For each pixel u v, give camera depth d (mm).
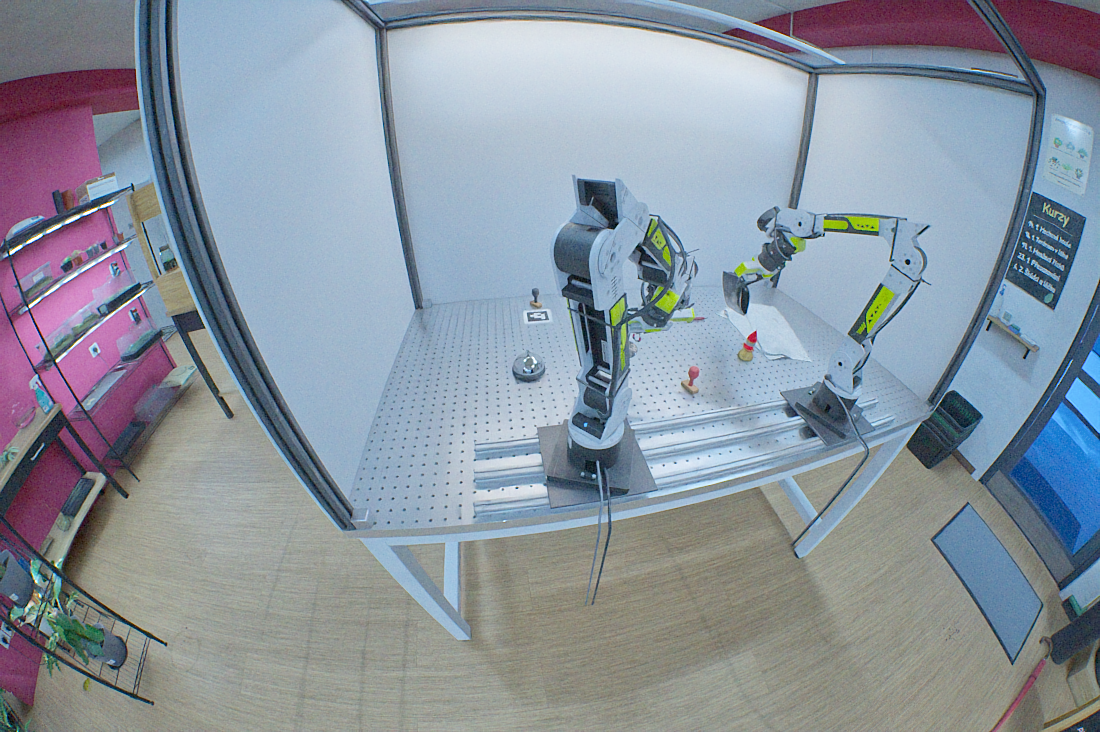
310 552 1259
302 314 473
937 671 635
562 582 1246
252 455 1680
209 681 666
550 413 756
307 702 748
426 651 994
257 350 326
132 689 440
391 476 607
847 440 655
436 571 1263
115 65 758
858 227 514
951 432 1332
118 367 1393
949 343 647
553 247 359
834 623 969
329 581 1165
